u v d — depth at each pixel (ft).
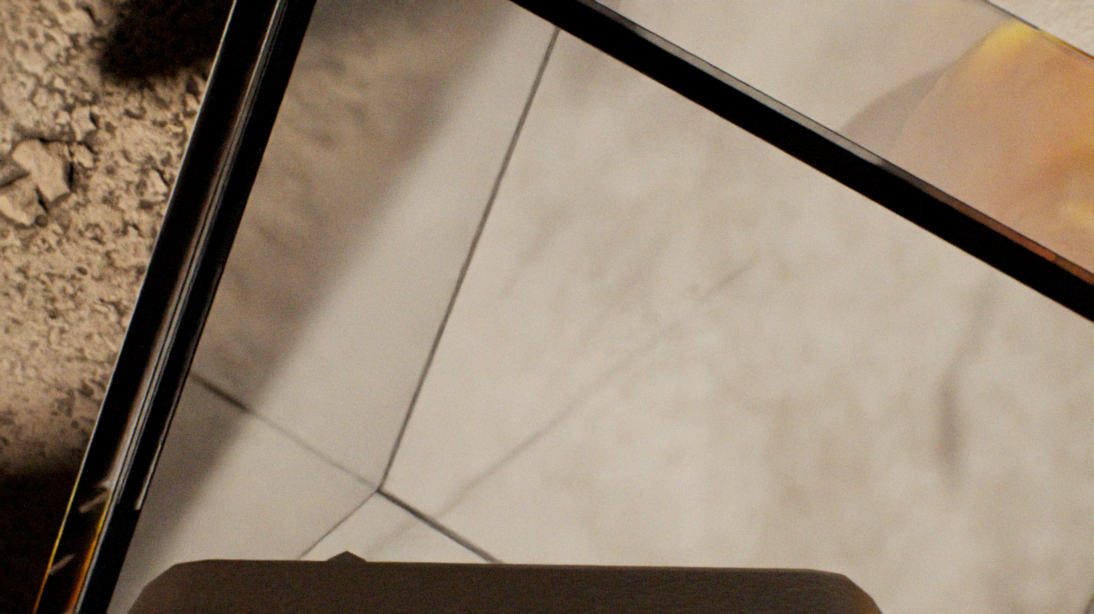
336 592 0.275
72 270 3.540
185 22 3.320
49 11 3.251
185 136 3.428
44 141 3.389
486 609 0.269
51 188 3.440
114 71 3.333
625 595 0.275
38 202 3.448
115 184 3.467
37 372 3.643
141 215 3.510
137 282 3.582
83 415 3.715
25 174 3.411
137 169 3.457
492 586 0.278
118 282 3.574
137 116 3.397
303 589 0.276
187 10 3.308
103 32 3.276
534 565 0.289
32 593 3.897
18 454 3.739
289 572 0.283
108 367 3.662
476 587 0.277
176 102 3.390
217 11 3.329
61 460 3.766
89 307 3.589
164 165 3.457
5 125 3.351
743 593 0.276
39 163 3.409
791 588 0.278
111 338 3.628
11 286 3.528
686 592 0.276
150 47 3.324
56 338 3.609
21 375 3.640
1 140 3.365
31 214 3.456
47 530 3.845
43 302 3.562
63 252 3.516
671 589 0.277
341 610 0.269
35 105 3.348
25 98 3.333
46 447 3.742
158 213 3.514
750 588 0.278
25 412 3.691
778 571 0.286
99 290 3.574
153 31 3.307
